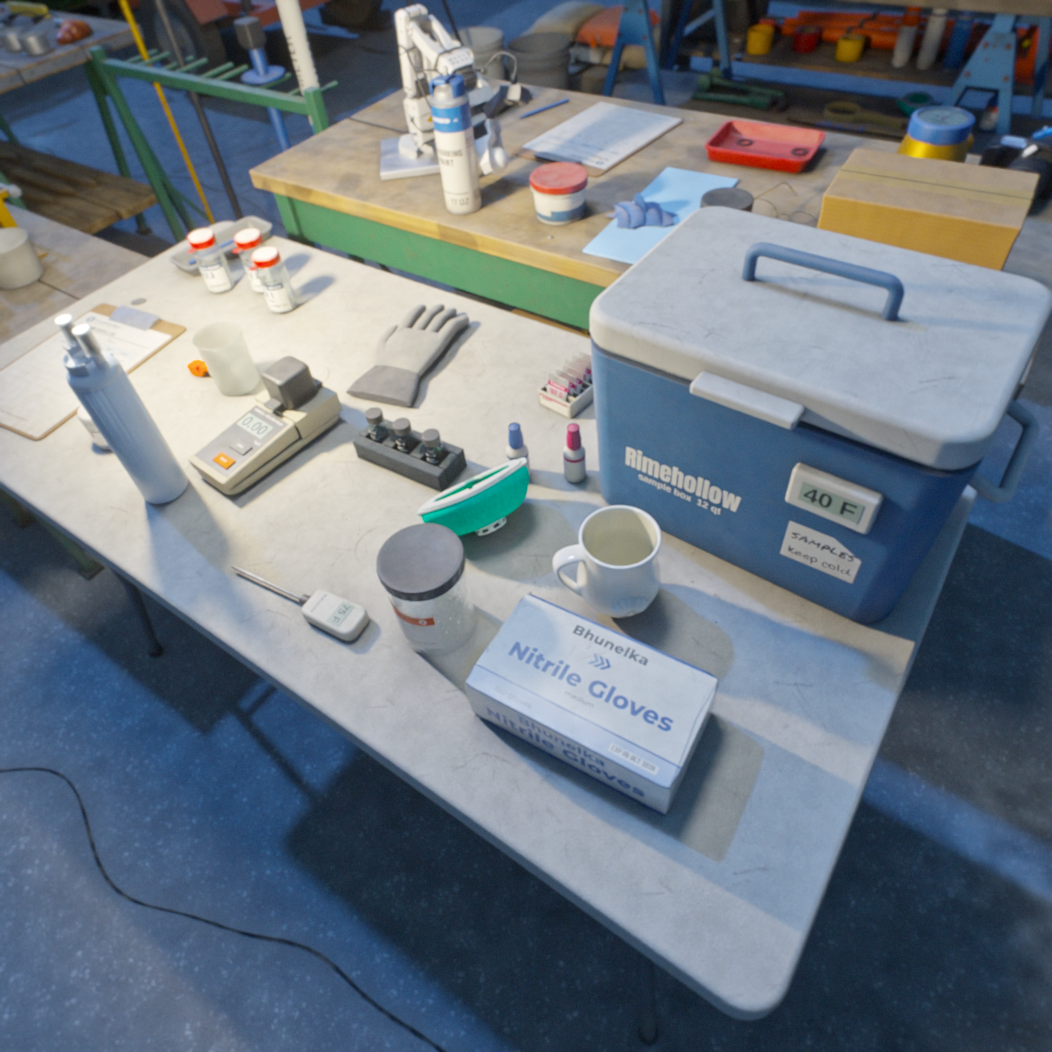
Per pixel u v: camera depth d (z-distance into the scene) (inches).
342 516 37.38
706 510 31.75
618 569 28.35
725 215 32.71
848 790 26.26
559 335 46.33
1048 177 46.39
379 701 30.20
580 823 26.28
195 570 35.79
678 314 27.92
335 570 35.05
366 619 32.52
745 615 31.47
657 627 31.44
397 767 28.51
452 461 37.62
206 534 37.34
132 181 113.56
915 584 31.79
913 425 23.04
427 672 30.92
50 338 50.86
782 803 26.15
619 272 46.37
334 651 32.00
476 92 51.15
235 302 52.32
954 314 26.48
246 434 39.83
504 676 27.57
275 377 39.36
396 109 68.63
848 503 25.88
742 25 137.39
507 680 27.45
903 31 117.32
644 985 41.25
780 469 27.51
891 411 23.42
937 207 36.81
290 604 33.92
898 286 25.62
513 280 54.39
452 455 37.88
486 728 29.01
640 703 26.38
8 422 44.80
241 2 152.02
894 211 37.39
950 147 45.51
